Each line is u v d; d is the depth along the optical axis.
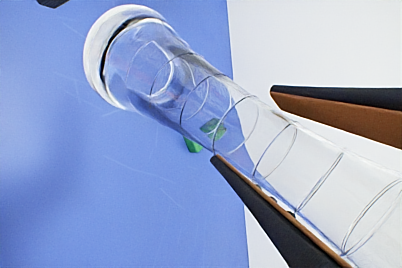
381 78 0.531
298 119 0.668
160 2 0.488
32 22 0.294
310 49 0.613
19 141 0.282
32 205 0.294
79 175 0.344
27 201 0.289
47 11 0.308
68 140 0.331
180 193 0.542
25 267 0.287
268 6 0.661
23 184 0.286
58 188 0.319
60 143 0.322
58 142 0.319
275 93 0.078
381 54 0.523
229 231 0.752
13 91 0.277
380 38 0.519
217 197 0.687
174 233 0.524
